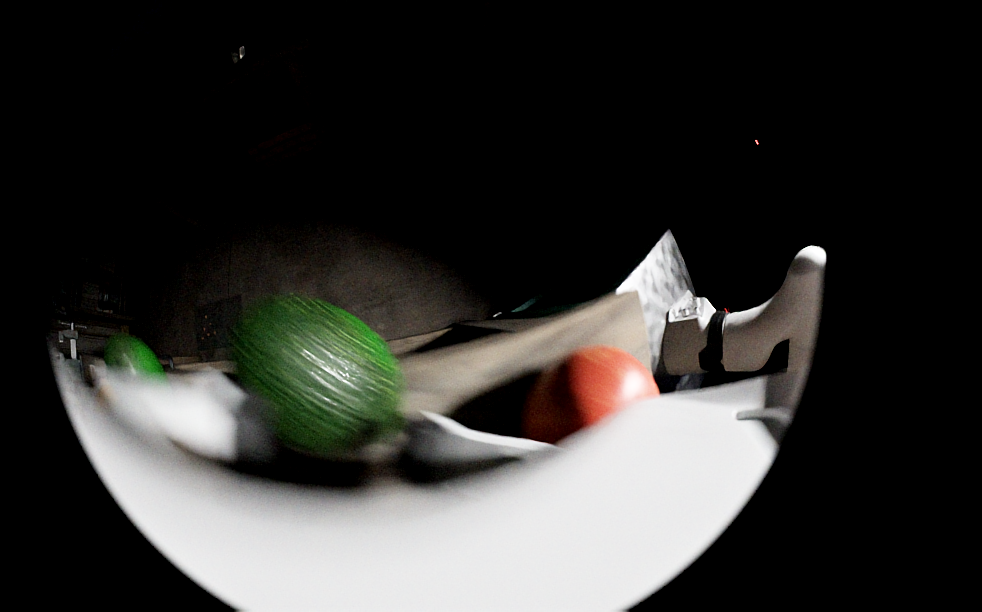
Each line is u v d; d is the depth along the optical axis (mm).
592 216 1162
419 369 129
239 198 1144
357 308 993
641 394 59
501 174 1206
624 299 142
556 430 69
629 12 795
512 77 1545
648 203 1236
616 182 1259
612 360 77
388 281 1029
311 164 1207
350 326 82
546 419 77
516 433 117
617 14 913
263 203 1133
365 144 1247
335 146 856
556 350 132
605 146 1362
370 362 77
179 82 348
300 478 100
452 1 1193
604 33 980
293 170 1196
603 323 137
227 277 1003
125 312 821
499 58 1352
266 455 102
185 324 899
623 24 939
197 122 417
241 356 54
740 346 98
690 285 308
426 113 1335
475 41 1368
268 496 89
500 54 1304
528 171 1223
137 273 951
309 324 70
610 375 70
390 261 1054
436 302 1010
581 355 92
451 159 1223
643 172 1330
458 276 1044
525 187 1189
